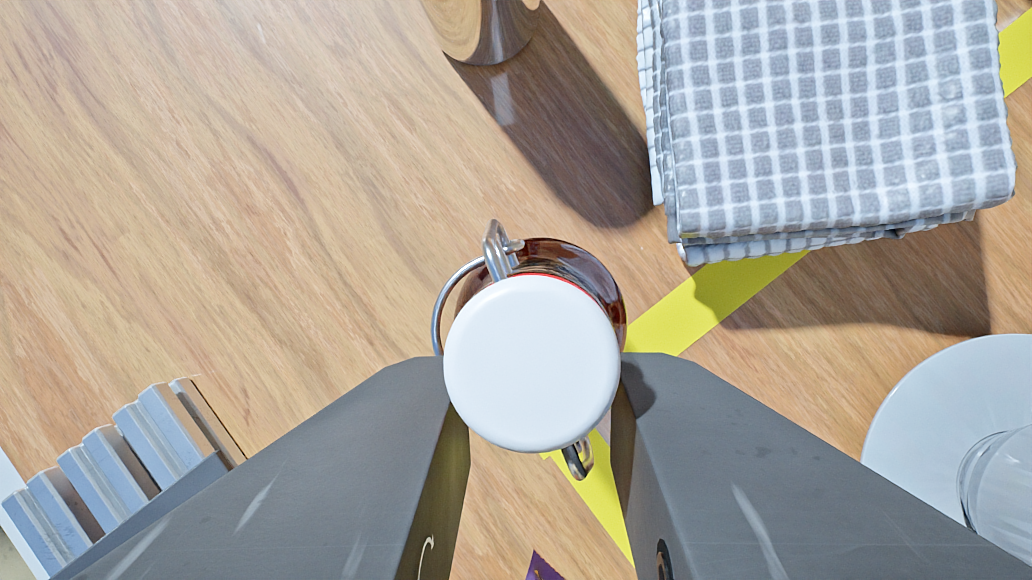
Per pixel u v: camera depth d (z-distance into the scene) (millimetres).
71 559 292
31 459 322
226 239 320
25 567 1072
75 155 327
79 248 325
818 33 239
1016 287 295
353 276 315
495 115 314
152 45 327
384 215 316
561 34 314
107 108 327
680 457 71
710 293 304
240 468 73
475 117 315
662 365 100
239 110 323
